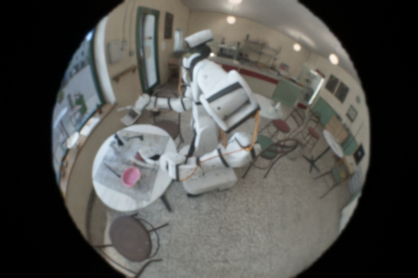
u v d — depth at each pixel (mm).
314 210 1109
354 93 1284
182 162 460
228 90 273
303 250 662
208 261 710
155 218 937
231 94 281
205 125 590
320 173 1649
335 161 2003
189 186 913
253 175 1491
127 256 338
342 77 1773
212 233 936
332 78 2398
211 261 713
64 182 323
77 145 660
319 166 1782
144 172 576
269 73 2848
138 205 447
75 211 337
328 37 707
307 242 744
